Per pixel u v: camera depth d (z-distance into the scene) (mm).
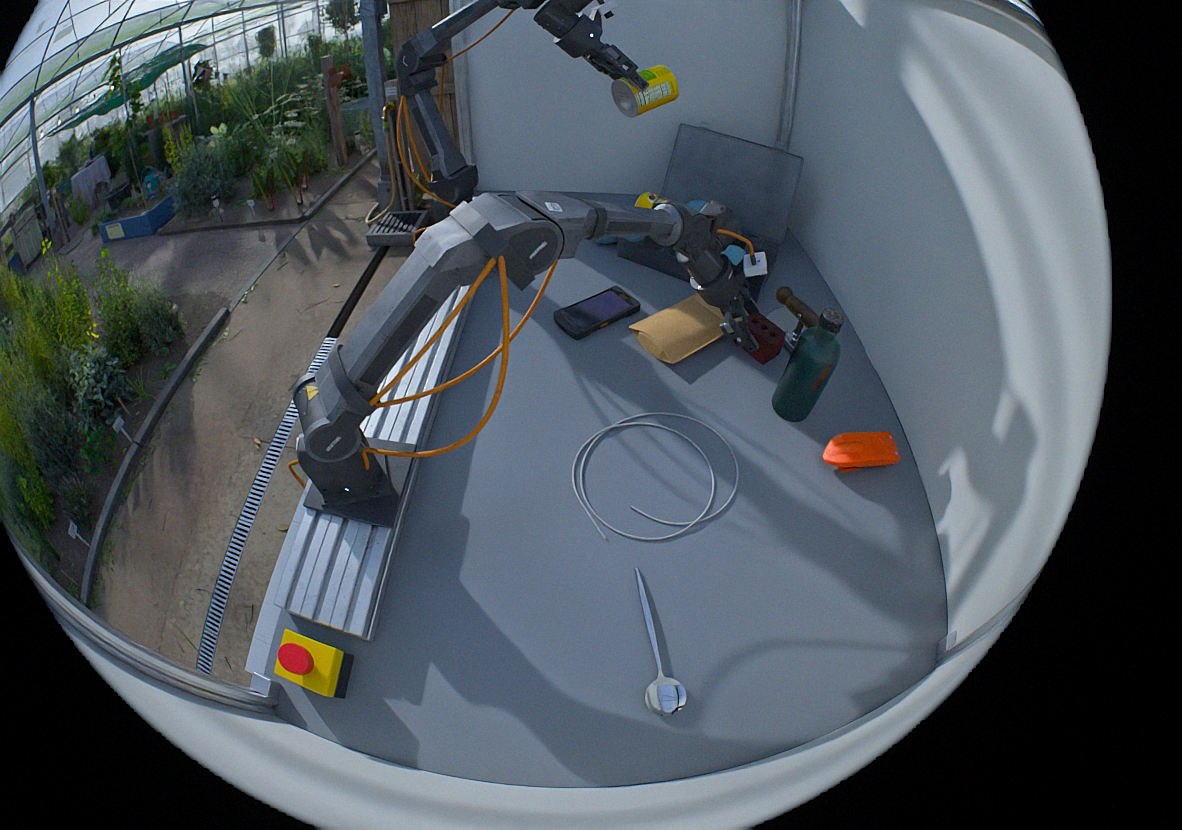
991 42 227
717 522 492
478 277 400
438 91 2665
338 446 420
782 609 373
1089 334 107
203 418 1541
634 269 959
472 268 412
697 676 325
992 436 311
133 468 1243
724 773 180
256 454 1430
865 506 461
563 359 750
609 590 434
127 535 969
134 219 3058
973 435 357
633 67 653
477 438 624
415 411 622
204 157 3144
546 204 457
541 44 1037
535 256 435
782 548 443
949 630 210
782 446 575
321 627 374
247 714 189
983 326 370
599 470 575
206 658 711
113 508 1035
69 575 583
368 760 209
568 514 523
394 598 422
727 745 230
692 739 251
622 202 1228
